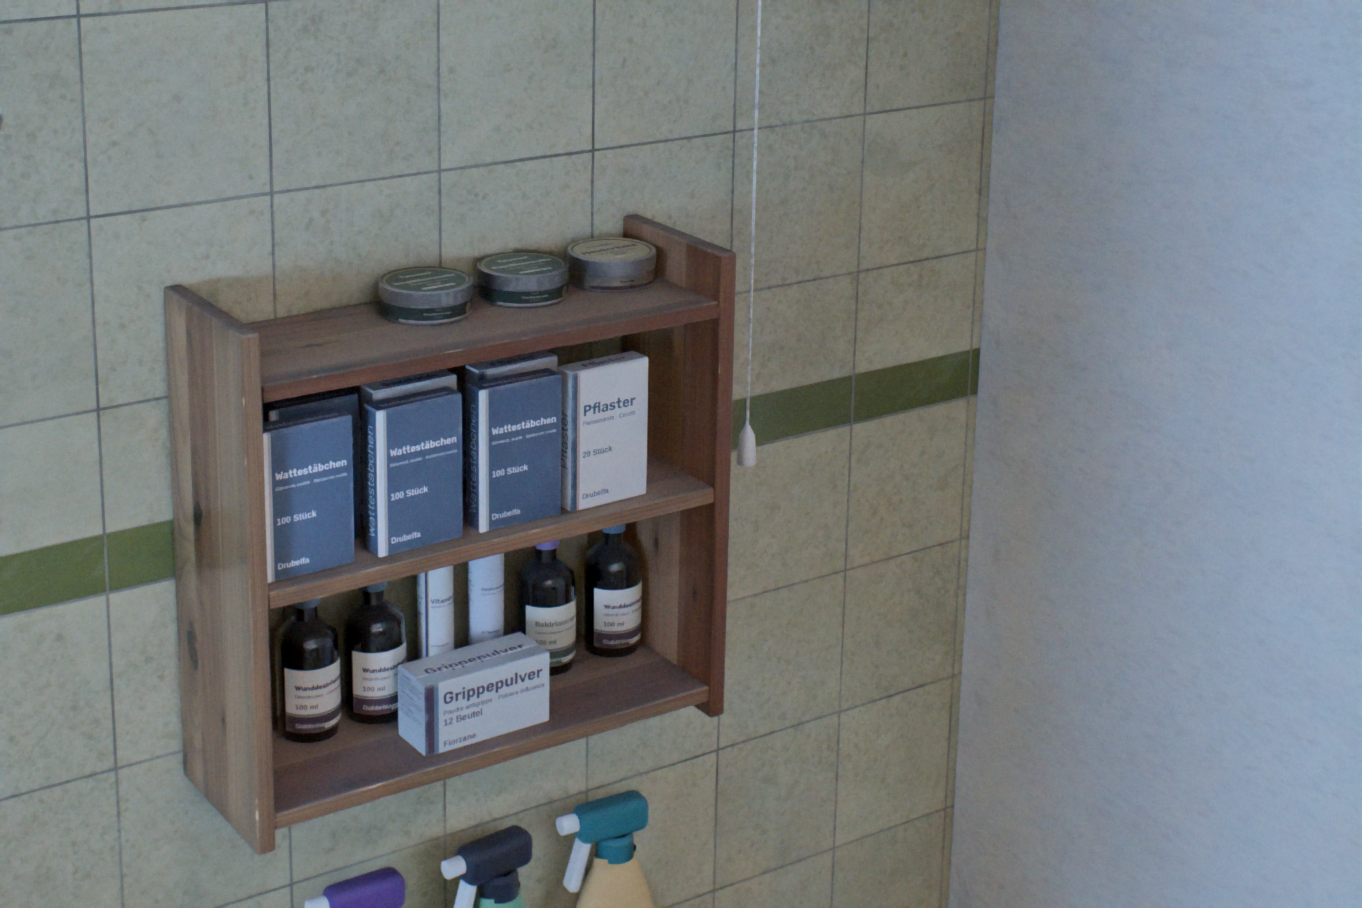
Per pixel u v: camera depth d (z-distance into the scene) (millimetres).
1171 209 1921
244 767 1650
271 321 1716
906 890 2277
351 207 1744
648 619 1935
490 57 1783
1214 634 1942
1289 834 1898
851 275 2048
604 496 1778
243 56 1664
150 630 1729
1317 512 1826
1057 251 2049
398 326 1706
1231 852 1959
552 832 1999
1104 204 1989
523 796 1971
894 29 2011
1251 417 1874
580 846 1915
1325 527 1821
